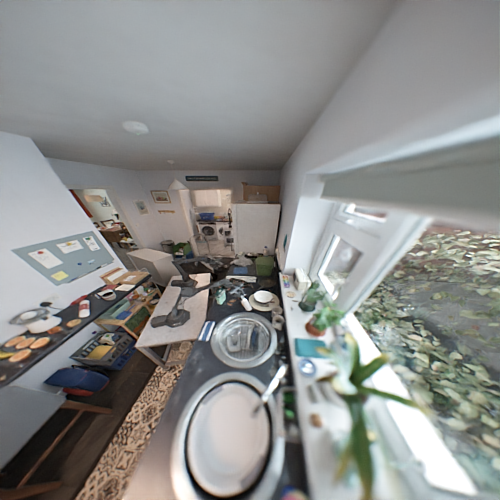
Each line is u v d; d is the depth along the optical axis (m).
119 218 5.002
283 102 0.580
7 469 0.953
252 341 0.970
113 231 4.007
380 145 0.330
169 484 0.504
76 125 0.806
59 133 0.926
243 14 0.290
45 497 0.868
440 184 0.288
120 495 0.874
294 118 0.709
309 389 0.576
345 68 0.416
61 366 1.263
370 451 0.338
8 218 0.947
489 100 0.164
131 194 2.720
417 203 0.329
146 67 0.418
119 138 1.009
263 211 1.869
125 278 1.608
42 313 1.034
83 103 0.597
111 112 0.666
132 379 1.408
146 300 1.747
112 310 1.584
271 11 0.285
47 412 0.837
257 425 0.720
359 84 0.383
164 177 2.788
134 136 0.969
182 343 1.738
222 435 0.690
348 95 0.435
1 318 0.948
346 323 0.654
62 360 1.266
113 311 1.584
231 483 0.537
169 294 1.568
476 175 0.240
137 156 1.565
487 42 0.155
